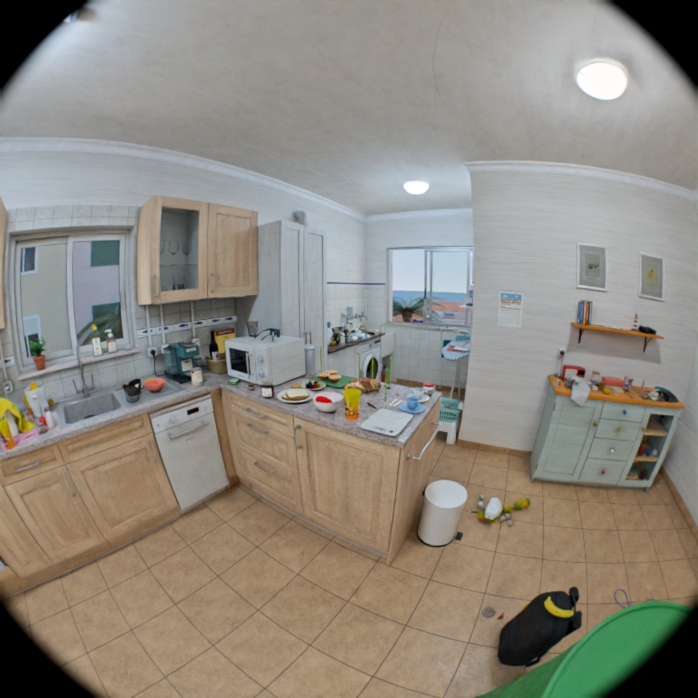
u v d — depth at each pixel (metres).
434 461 2.301
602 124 0.801
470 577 1.084
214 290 1.816
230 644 0.665
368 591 1.077
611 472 1.387
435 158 1.967
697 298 0.995
